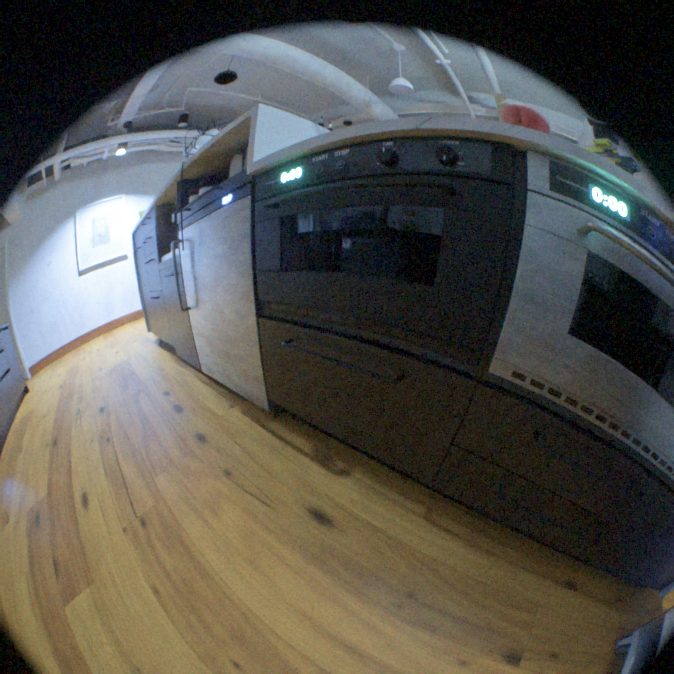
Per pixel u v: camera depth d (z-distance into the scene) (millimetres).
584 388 246
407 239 348
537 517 357
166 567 414
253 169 350
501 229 222
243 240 522
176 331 1167
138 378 1153
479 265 275
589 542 279
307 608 398
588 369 231
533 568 424
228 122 1521
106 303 2155
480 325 324
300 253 494
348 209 361
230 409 933
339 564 485
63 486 490
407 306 385
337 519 581
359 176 287
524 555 461
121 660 174
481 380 384
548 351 268
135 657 201
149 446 728
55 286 1275
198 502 581
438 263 312
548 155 91
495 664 249
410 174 247
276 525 556
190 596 374
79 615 200
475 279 291
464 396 402
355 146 246
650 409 156
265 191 397
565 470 317
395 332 438
